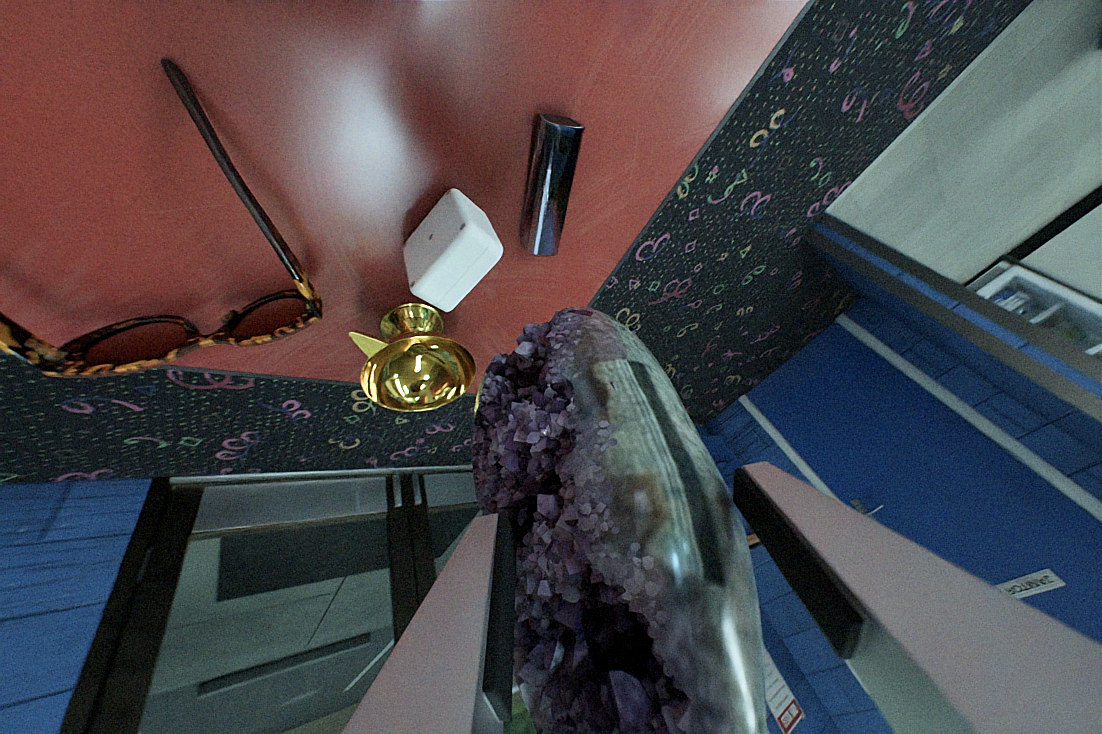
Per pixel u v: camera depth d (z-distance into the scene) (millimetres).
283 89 191
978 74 1310
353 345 323
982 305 1176
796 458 2469
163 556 1197
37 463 1095
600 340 115
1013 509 1744
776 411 2619
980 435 1855
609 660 74
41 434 1034
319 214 239
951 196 1830
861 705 2056
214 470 1379
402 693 51
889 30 1065
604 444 82
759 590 2538
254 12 169
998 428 1802
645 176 305
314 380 335
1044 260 2483
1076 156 1987
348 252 263
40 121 170
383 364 298
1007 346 1124
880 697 50
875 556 55
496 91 225
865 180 1508
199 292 247
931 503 1958
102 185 193
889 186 1594
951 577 50
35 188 185
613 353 110
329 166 222
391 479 1795
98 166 187
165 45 167
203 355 280
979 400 1863
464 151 243
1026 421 1738
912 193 1693
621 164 289
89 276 219
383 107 211
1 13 147
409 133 224
